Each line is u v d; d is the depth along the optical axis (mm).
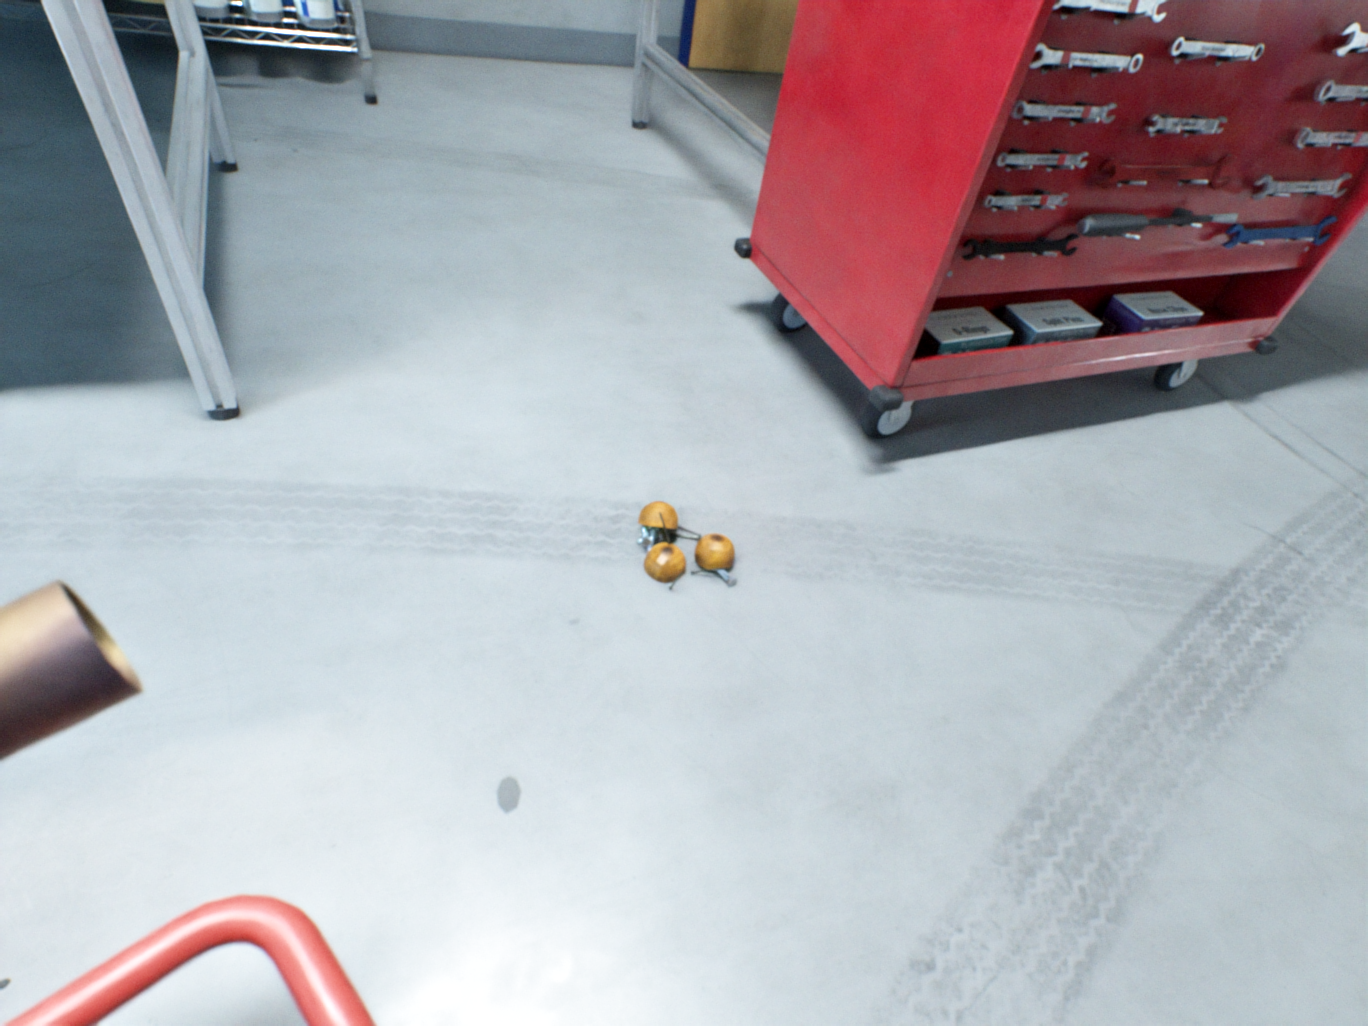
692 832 774
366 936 662
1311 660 1103
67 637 350
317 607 889
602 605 960
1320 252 1383
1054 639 1048
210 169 1609
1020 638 1039
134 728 756
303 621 872
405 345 1281
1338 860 878
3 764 715
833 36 1101
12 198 1398
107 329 1183
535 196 1782
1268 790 929
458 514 1029
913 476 1256
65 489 951
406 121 1976
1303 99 1151
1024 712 951
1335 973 785
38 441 999
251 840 701
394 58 2309
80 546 895
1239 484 1403
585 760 810
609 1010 653
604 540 1040
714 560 1014
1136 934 776
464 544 994
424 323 1337
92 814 696
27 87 1726
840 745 874
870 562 1095
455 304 1396
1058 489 1298
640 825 770
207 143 1269
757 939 712
